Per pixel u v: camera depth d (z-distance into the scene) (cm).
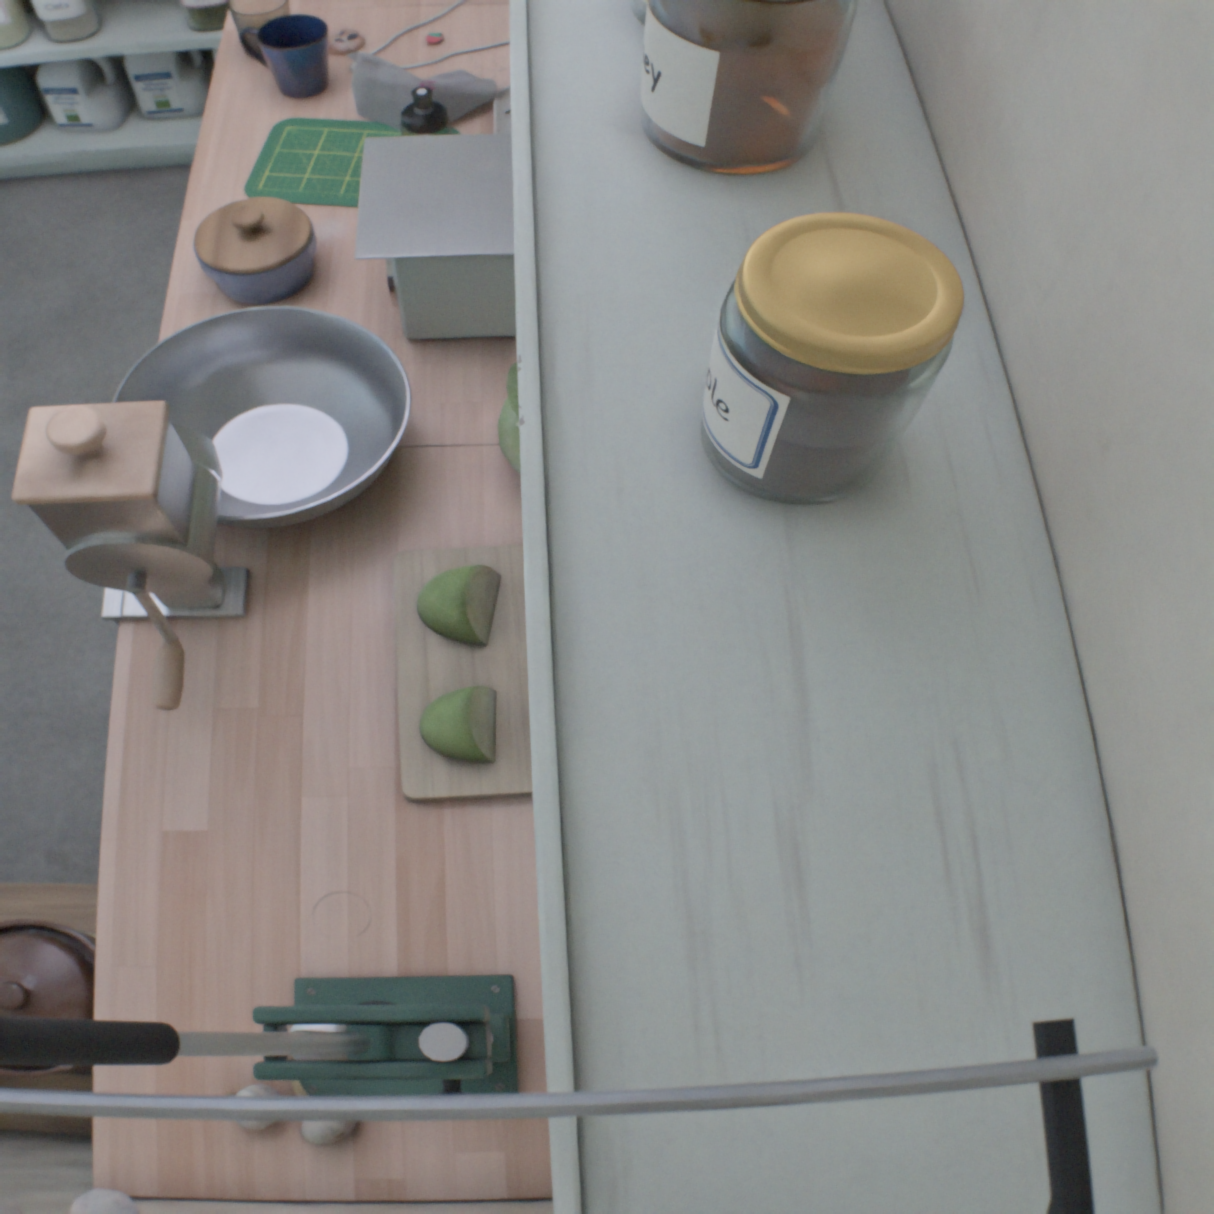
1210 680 34.8
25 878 194.7
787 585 44.8
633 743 42.1
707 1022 38.1
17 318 243.6
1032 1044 37.9
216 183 147.6
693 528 45.7
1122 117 37.0
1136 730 39.6
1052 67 41.7
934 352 37.0
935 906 39.9
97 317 243.9
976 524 46.1
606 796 41.2
